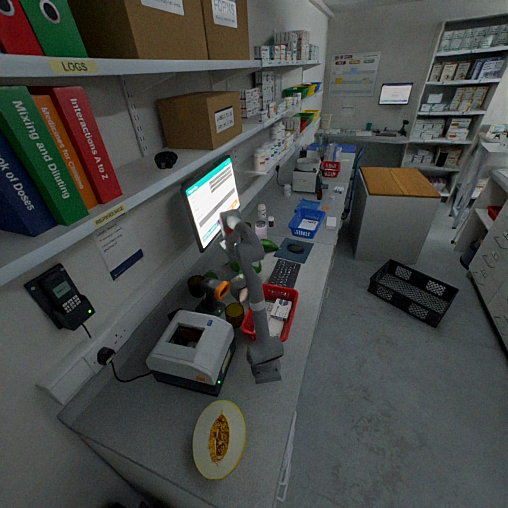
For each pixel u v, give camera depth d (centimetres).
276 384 86.4
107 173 56.8
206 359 78.3
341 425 155.3
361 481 135.1
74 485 87.5
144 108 86.5
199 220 101.6
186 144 92.5
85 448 88.4
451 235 315.2
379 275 261.9
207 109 83.3
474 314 218.0
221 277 131.6
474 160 309.4
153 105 89.9
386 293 229.3
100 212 54.2
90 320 81.0
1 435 64.7
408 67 346.7
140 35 55.9
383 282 252.5
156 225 101.8
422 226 247.2
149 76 73.1
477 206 257.4
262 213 177.2
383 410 161.0
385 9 325.6
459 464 140.1
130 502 117.6
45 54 41.3
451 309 223.0
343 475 137.1
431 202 232.7
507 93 330.0
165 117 89.1
